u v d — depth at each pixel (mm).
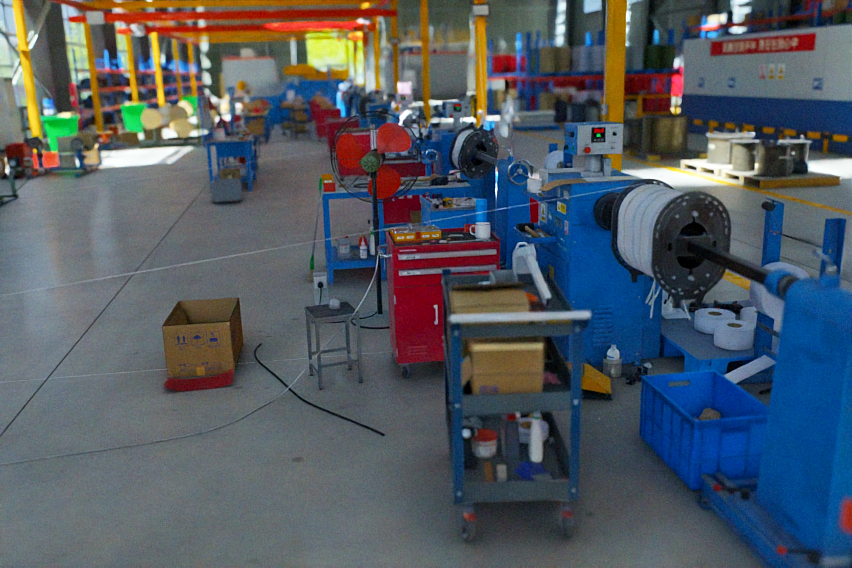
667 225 3612
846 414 2547
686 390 3850
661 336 4958
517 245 6511
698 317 4970
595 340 4783
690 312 5367
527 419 3621
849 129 15124
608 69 7834
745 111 18602
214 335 4821
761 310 4284
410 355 4647
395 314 4573
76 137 15976
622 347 4827
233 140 12633
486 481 3161
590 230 4609
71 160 15772
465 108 8681
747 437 3365
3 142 21460
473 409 2941
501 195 6745
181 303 5309
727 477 3400
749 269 3148
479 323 2871
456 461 2991
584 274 4671
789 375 2810
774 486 2918
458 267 4533
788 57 16846
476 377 2933
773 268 4231
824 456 2632
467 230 4825
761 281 3070
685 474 3438
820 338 2636
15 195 12034
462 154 7922
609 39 7759
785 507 2854
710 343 4759
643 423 3826
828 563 1692
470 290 3066
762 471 2992
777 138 17425
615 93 7845
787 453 2834
